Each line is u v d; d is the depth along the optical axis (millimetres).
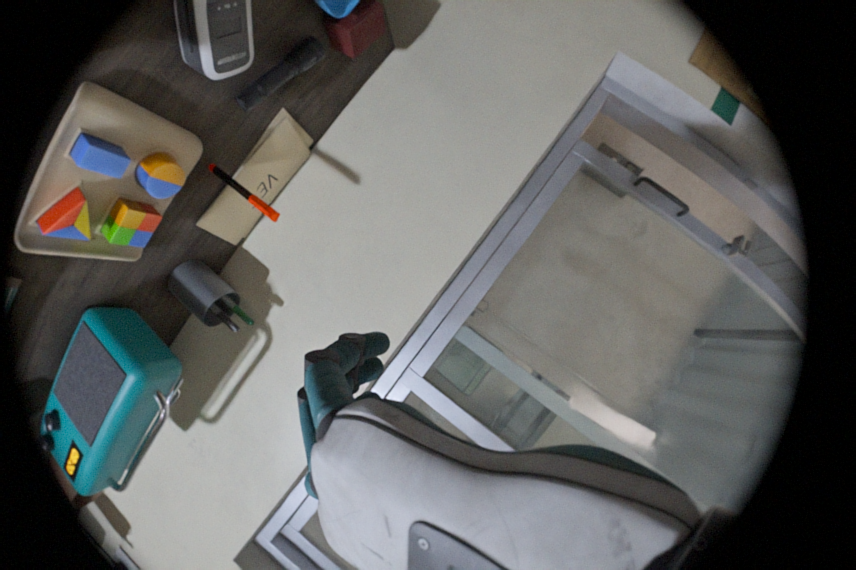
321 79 542
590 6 594
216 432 615
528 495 72
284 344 612
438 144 608
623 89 638
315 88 544
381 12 476
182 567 599
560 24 599
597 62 581
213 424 617
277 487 587
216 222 545
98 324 406
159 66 328
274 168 579
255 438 602
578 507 67
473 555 72
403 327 584
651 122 635
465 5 631
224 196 525
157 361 421
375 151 624
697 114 570
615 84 641
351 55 497
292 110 536
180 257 532
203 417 621
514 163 585
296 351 607
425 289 585
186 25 298
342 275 609
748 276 575
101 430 393
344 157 632
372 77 642
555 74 590
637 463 74
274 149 551
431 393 642
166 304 567
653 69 564
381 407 103
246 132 490
